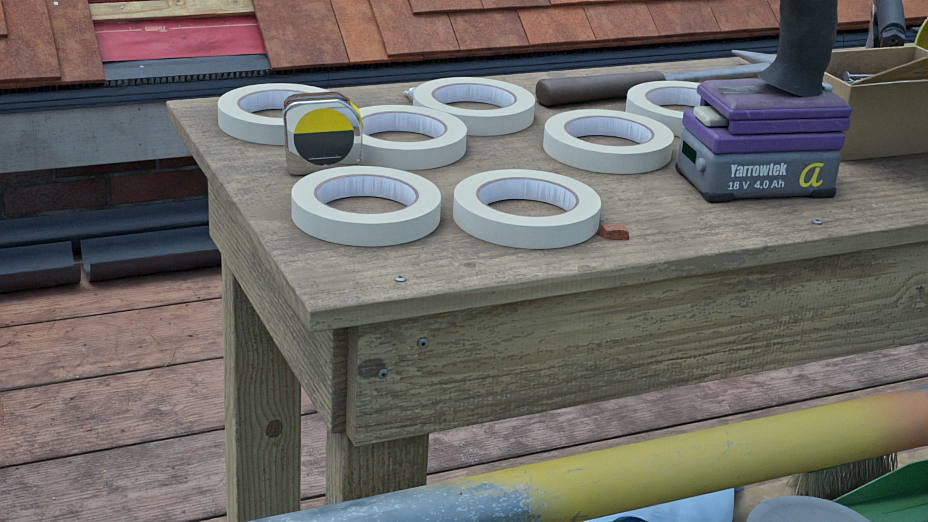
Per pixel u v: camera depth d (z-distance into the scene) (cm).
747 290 108.0
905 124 123.8
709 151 111.2
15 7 263.0
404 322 95.9
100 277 265.7
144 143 273.8
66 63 261.3
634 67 146.0
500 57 298.3
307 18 283.8
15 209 292.2
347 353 97.4
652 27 309.7
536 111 130.8
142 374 236.9
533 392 103.4
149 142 274.1
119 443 217.1
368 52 283.9
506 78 139.8
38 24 262.5
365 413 97.8
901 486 176.9
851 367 254.1
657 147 117.8
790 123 110.7
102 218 286.1
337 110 110.2
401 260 98.4
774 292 109.3
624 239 104.0
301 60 277.9
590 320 102.7
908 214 112.1
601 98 134.1
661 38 310.6
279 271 96.6
